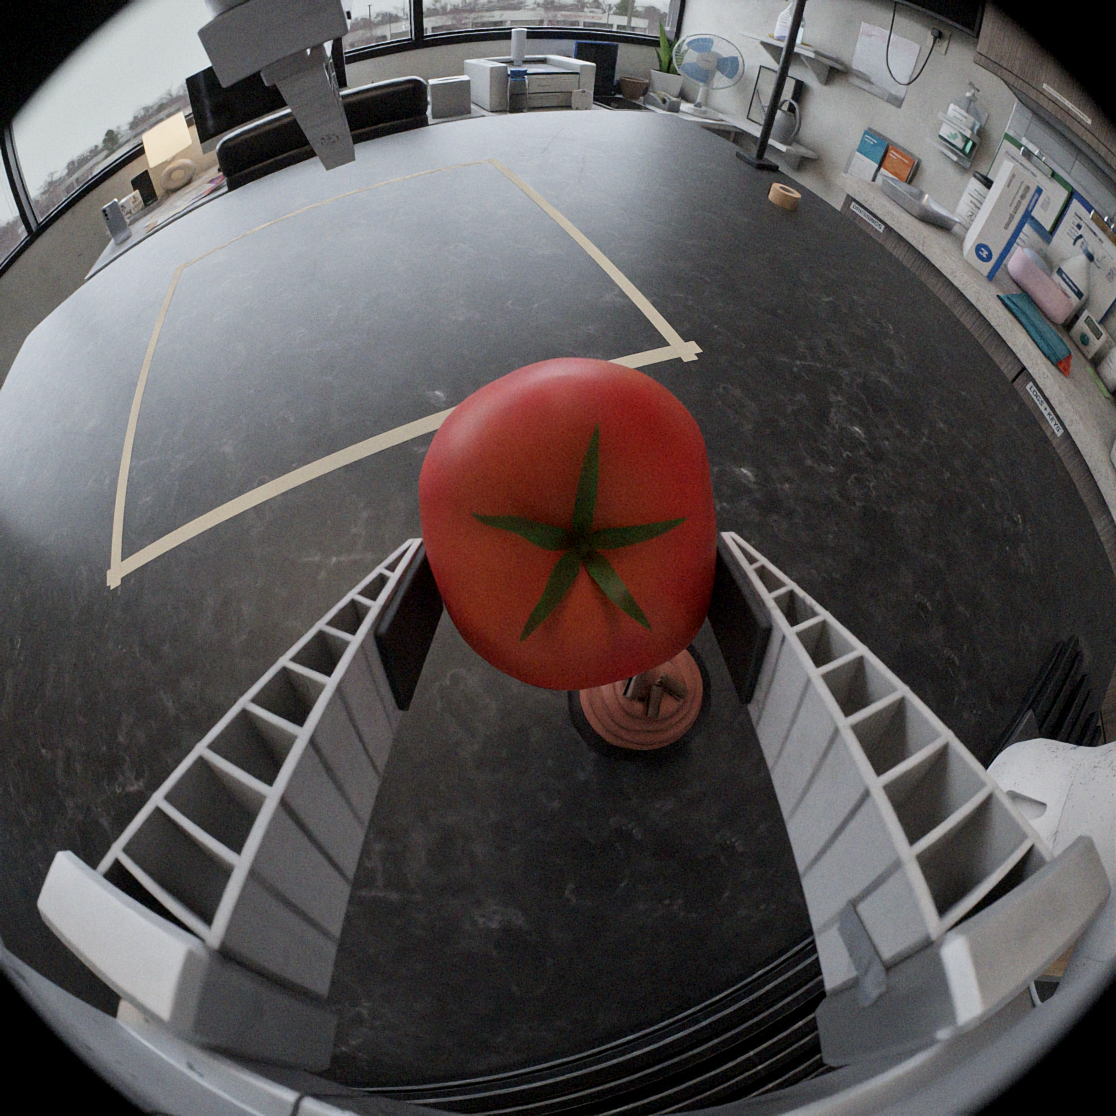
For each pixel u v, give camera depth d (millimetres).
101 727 196
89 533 253
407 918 182
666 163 542
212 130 753
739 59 956
